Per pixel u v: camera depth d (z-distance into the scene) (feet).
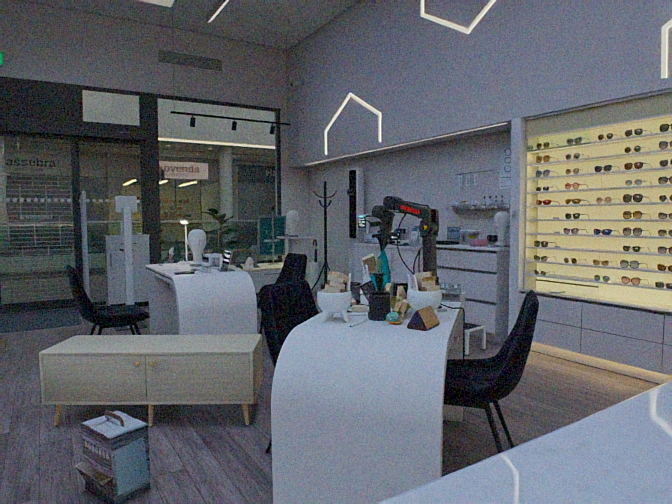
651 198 11.288
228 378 8.670
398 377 5.214
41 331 16.355
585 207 12.727
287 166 26.205
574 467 0.404
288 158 26.211
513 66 13.695
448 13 15.764
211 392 8.679
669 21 10.141
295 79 25.316
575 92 12.124
